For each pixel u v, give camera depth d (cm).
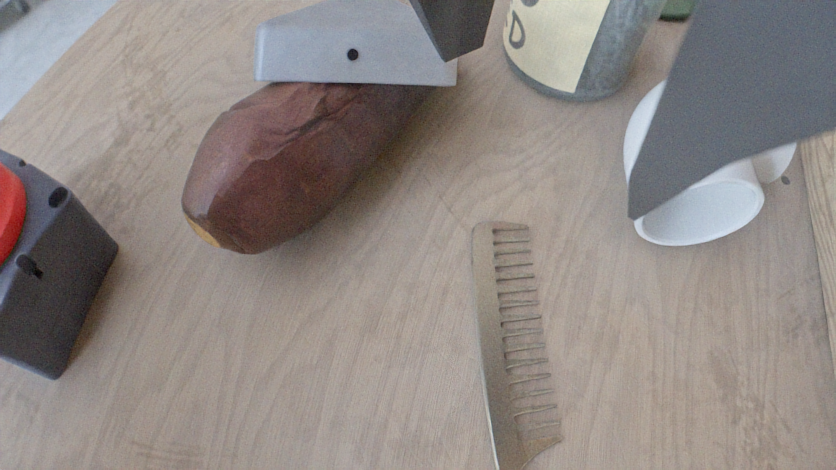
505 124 25.3
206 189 10.2
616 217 25.9
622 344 21.7
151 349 8.9
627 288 23.6
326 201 15.0
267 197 12.1
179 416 8.6
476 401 16.5
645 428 19.7
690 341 23.7
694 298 25.4
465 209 21.2
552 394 18.5
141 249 10.1
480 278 19.4
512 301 19.7
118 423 6.5
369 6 16.7
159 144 12.4
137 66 12.5
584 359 20.2
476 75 26.1
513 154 24.5
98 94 10.3
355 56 16.5
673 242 26.4
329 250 16.2
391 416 14.2
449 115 23.6
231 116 11.6
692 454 20.0
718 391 22.7
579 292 22.1
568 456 17.2
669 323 23.7
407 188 20.0
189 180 10.0
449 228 20.2
